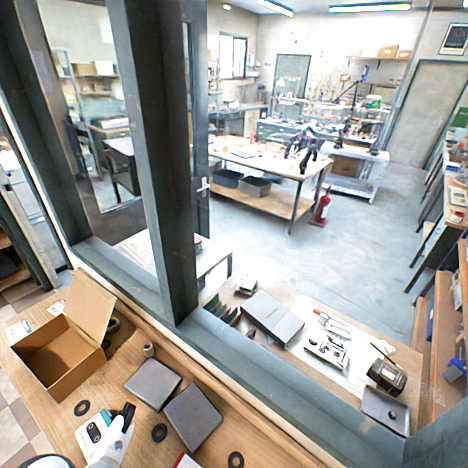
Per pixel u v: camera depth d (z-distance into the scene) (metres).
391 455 0.547
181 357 0.848
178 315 0.774
